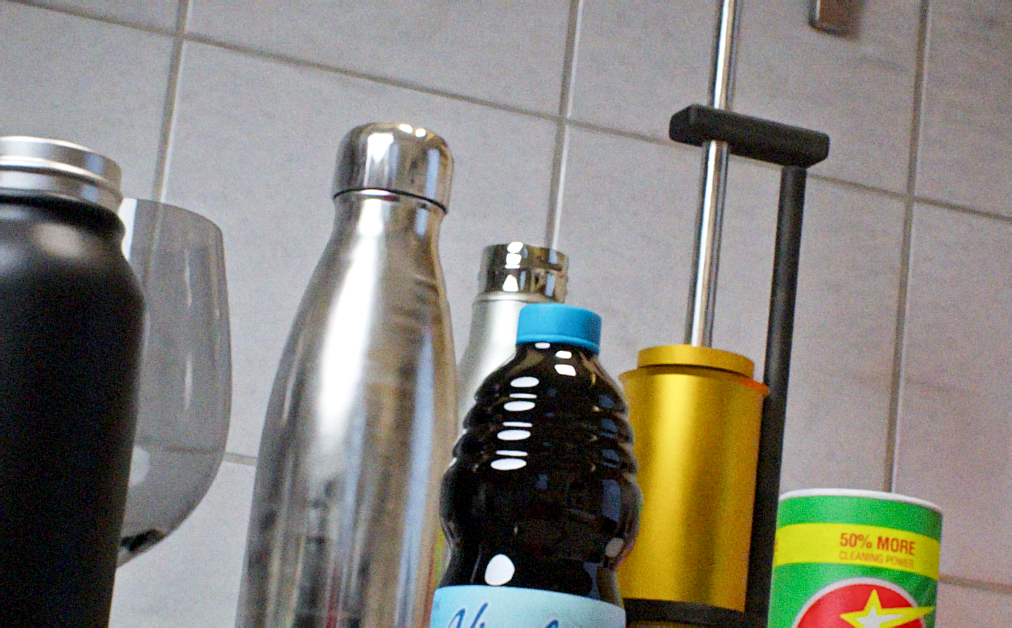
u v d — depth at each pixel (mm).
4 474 756
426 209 967
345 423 928
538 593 754
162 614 1275
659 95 1415
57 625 757
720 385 1200
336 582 915
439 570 942
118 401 781
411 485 930
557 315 786
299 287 1326
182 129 1318
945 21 1486
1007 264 1474
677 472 1191
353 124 1350
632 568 1188
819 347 1424
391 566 922
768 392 1226
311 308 953
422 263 958
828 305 1430
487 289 1076
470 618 757
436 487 939
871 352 1434
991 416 1454
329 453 926
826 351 1425
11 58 1293
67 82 1301
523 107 1385
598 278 1384
